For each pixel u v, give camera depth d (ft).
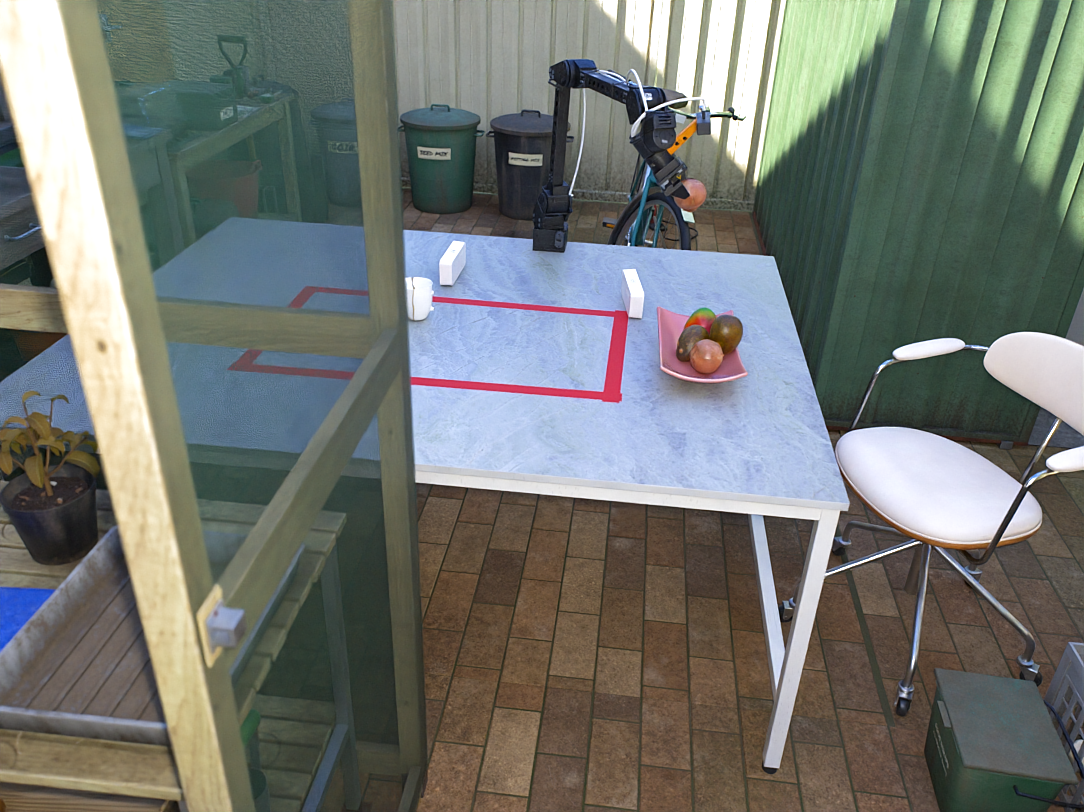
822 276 11.323
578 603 8.036
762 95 17.474
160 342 2.212
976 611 8.159
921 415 10.592
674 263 8.714
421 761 6.033
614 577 8.364
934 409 10.593
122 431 2.210
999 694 6.328
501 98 18.014
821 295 11.281
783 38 16.507
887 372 10.425
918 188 9.362
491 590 8.147
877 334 10.213
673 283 8.257
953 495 6.776
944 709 6.205
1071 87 8.740
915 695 7.259
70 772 3.502
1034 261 9.623
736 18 16.896
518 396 6.285
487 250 8.837
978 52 8.705
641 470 5.526
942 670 6.502
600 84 7.213
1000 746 5.938
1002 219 9.444
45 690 3.832
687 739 6.784
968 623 8.021
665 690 7.194
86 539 4.551
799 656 5.969
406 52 17.789
